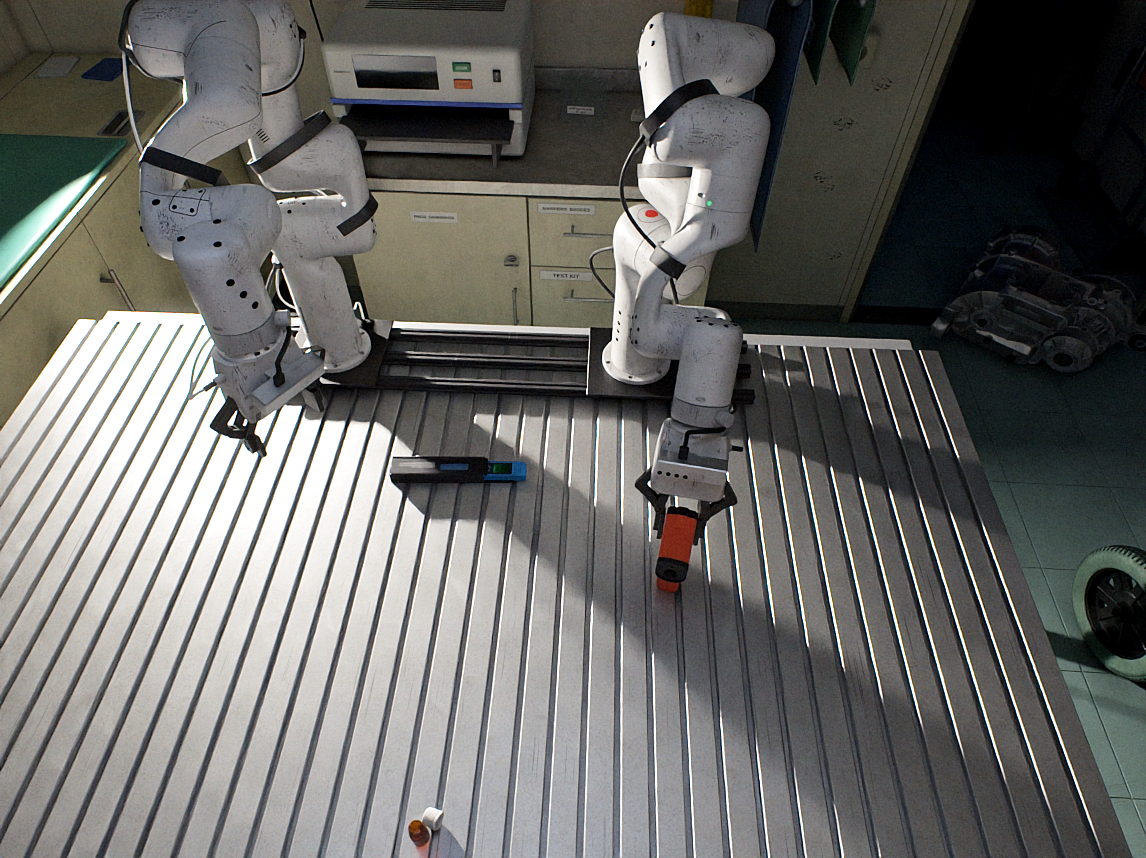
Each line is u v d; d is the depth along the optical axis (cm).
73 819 93.0
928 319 273.2
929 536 119.0
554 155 191.1
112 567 115.9
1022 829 91.7
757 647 106.9
